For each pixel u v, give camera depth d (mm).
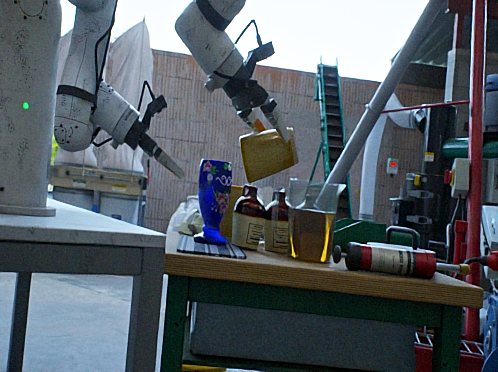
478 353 2491
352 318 1207
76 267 792
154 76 8761
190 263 1074
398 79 3100
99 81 1308
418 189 3408
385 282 1112
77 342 4075
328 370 1185
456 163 2729
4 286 5694
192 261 1074
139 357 840
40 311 4848
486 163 7193
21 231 753
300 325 1195
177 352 1090
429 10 3101
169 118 8779
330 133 6313
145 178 7099
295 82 8984
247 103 1149
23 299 1644
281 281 1091
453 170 2727
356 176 9065
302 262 1190
